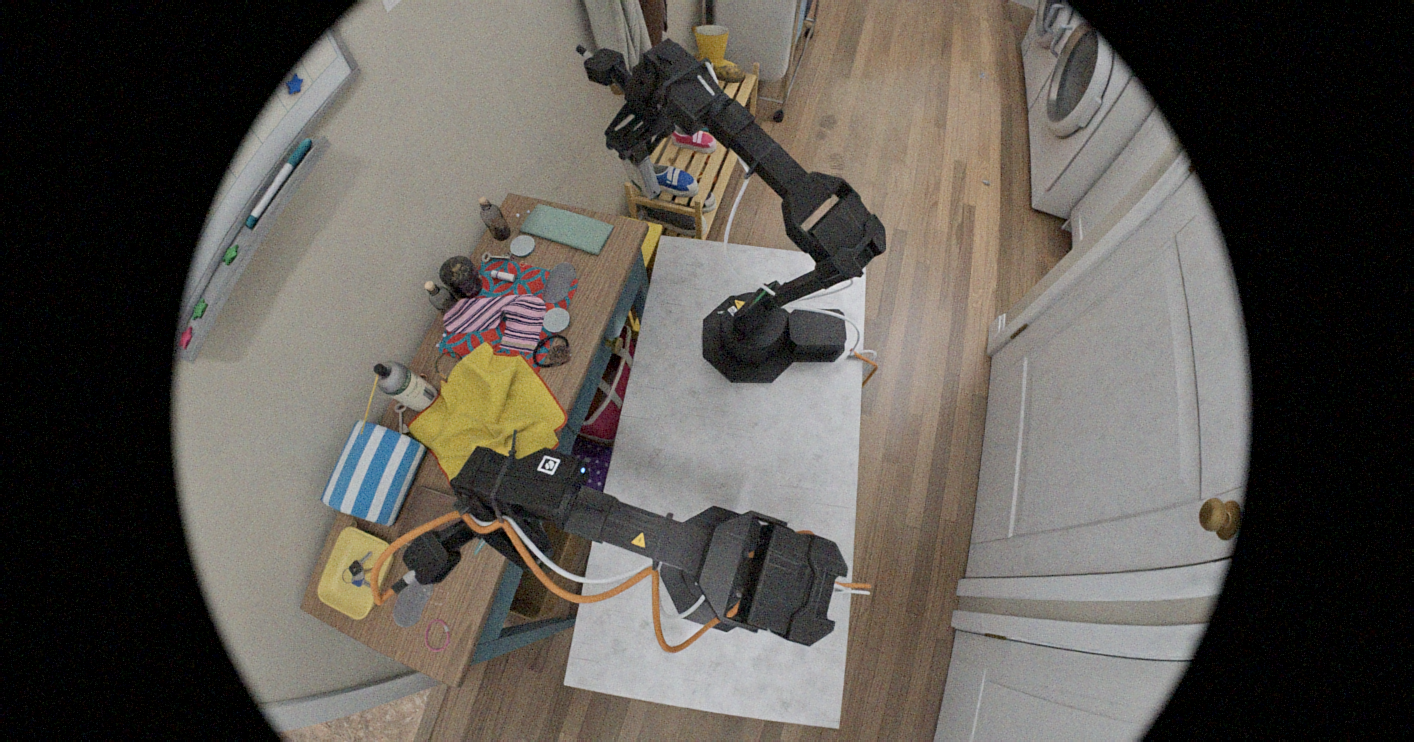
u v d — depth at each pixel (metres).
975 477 1.554
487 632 0.760
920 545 1.483
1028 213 1.938
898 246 1.867
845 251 0.559
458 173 0.837
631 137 0.644
